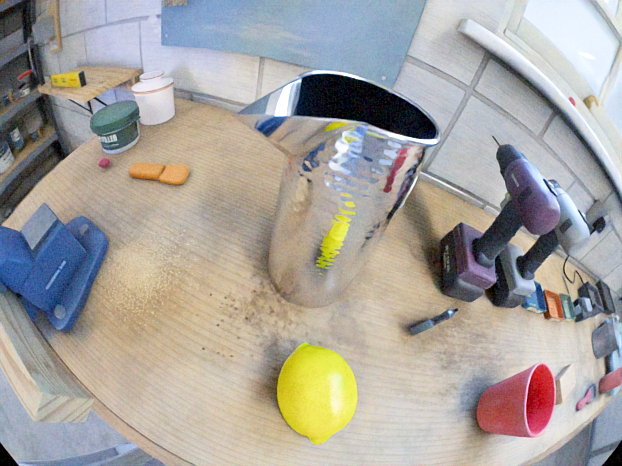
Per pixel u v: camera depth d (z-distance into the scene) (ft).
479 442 0.469
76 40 1.456
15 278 0.277
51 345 0.392
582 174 1.030
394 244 1.190
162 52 1.530
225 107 1.813
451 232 1.175
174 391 0.523
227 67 1.543
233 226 1.045
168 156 1.262
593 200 1.078
